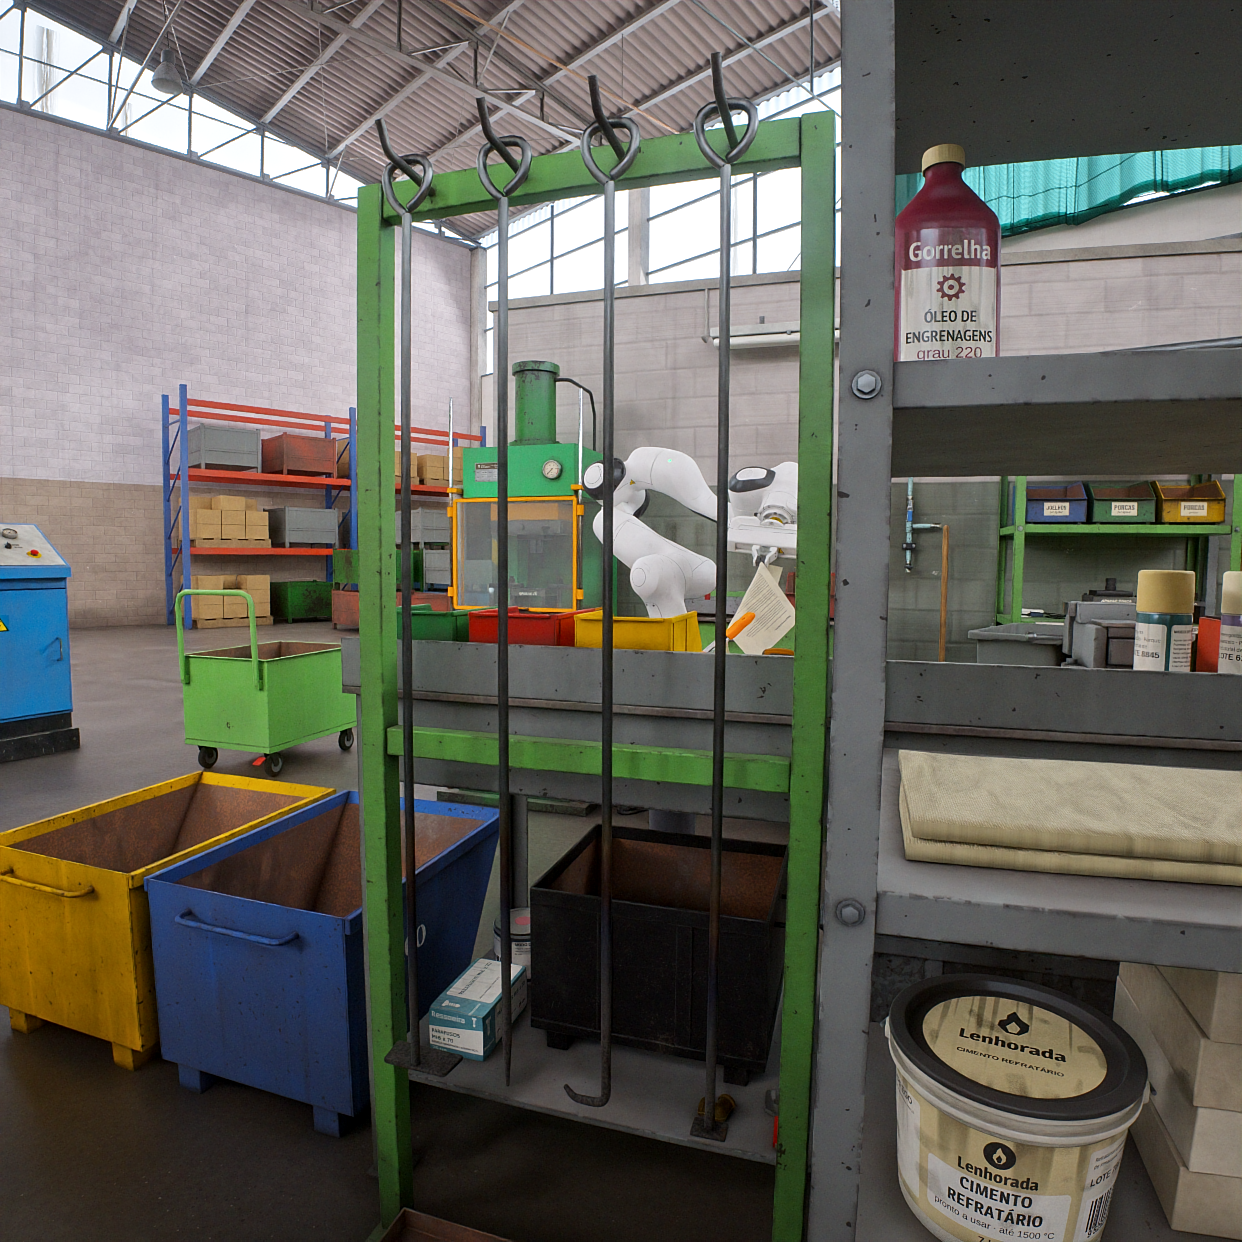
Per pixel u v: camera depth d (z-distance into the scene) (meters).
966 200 0.670
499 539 0.979
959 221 0.665
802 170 0.895
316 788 2.145
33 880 1.607
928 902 0.520
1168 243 3.099
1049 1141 0.570
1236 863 0.519
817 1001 1.518
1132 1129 0.748
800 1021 0.963
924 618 3.524
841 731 0.527
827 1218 0.552
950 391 0.495
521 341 4.034
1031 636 1.547
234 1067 1.463
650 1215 1.240
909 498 3.454
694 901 1.631
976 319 0.670
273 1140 1.390
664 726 1.107
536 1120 1.466
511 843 1.834
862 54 0.492
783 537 1.648
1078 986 1.096
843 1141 0.545
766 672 1.043
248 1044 1.446
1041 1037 0.678
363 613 1.120
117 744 4.402
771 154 0.909
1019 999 0.742
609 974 0.976
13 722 4.026
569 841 2.988
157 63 11.854
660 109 11.767
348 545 13.600
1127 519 2.904
